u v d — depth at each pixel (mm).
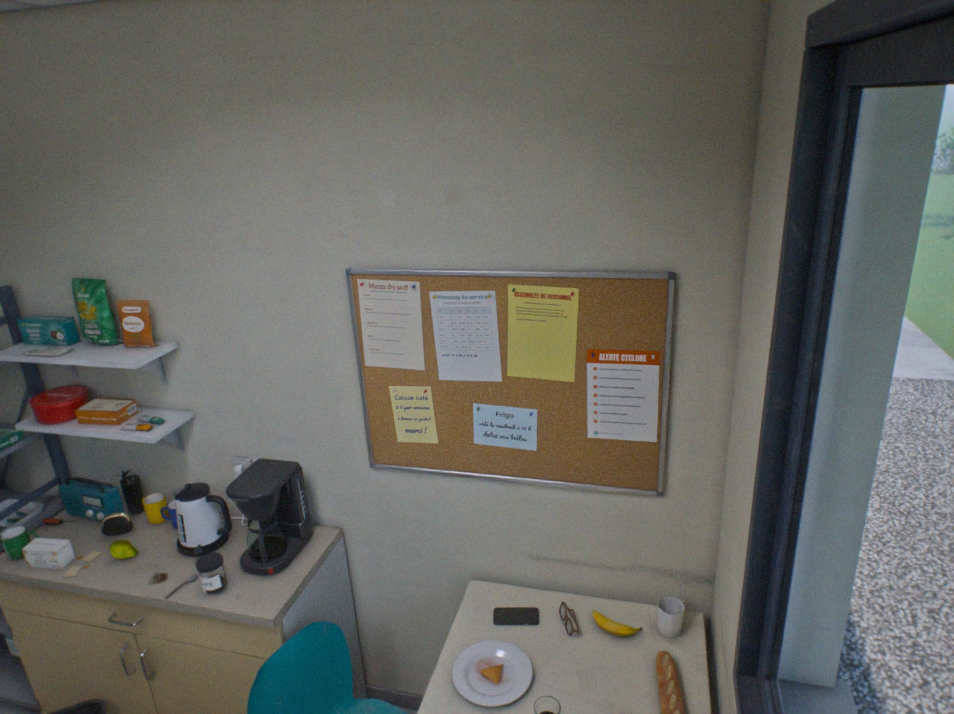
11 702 2751
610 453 2042
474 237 1925
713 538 2069
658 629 2064
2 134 2236
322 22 1820
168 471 2600
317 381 2256
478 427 2132
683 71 1630
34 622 2392
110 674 2382
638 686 1882
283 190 2033
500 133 1800
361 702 2201
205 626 2144
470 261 1955
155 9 1934
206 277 2224
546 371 1999
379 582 2513
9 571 2306
